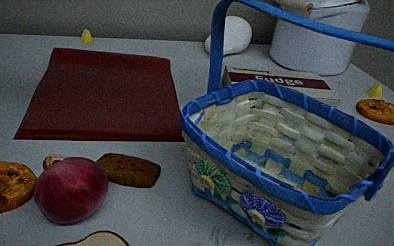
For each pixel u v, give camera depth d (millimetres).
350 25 786
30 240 373
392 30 1107
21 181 424
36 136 518
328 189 453
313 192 466
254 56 911
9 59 730
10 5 846
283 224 348
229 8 962
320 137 449
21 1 847
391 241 431
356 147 425
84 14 891
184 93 694
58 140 522
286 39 834
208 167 378
